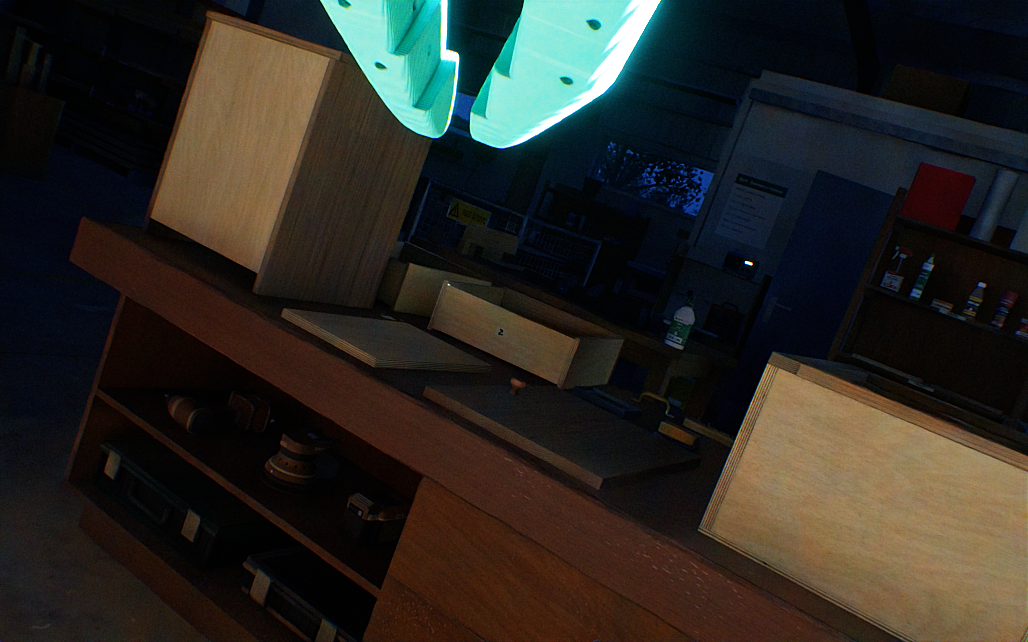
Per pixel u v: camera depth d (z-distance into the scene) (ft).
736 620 4.191
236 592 6.529
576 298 13.446
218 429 7.173
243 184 6.580
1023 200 20.715
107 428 7.325
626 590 4.473
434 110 0.414
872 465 4.327
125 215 21.724
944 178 16.505
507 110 0.384
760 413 4.613
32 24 30.848
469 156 45.548
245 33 6.681
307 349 5.647
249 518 6.882
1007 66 33.063
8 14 31.623
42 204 19.382
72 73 33.640
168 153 7.023
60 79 29.996
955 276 16.963
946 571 4.137
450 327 7.485
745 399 22.467
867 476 4.335
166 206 6.991
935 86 23.209
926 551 4.184
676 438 6.675
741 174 24.072
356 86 6.447
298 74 6.379
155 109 30.515
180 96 30.468
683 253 24.479
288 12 28.172
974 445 4.116
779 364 4.582
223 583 6.582
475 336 7.394
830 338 21.963
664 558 4.386
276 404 7.455
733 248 24.045
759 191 23.796
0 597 6.100
